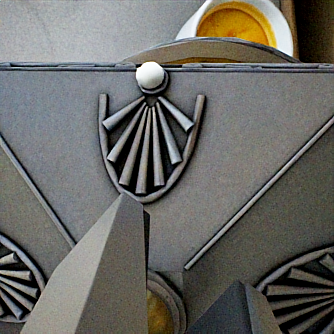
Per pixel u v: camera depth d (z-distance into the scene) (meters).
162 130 0.171
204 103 0.171
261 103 0.169
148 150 0.170
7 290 0.185
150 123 0.172
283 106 0.168
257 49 0.212
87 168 0.173
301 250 0.170
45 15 0.571
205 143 0.169
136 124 0.172
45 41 0.570
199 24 0.569
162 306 0.160
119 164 0.172
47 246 0.175
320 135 0.165
